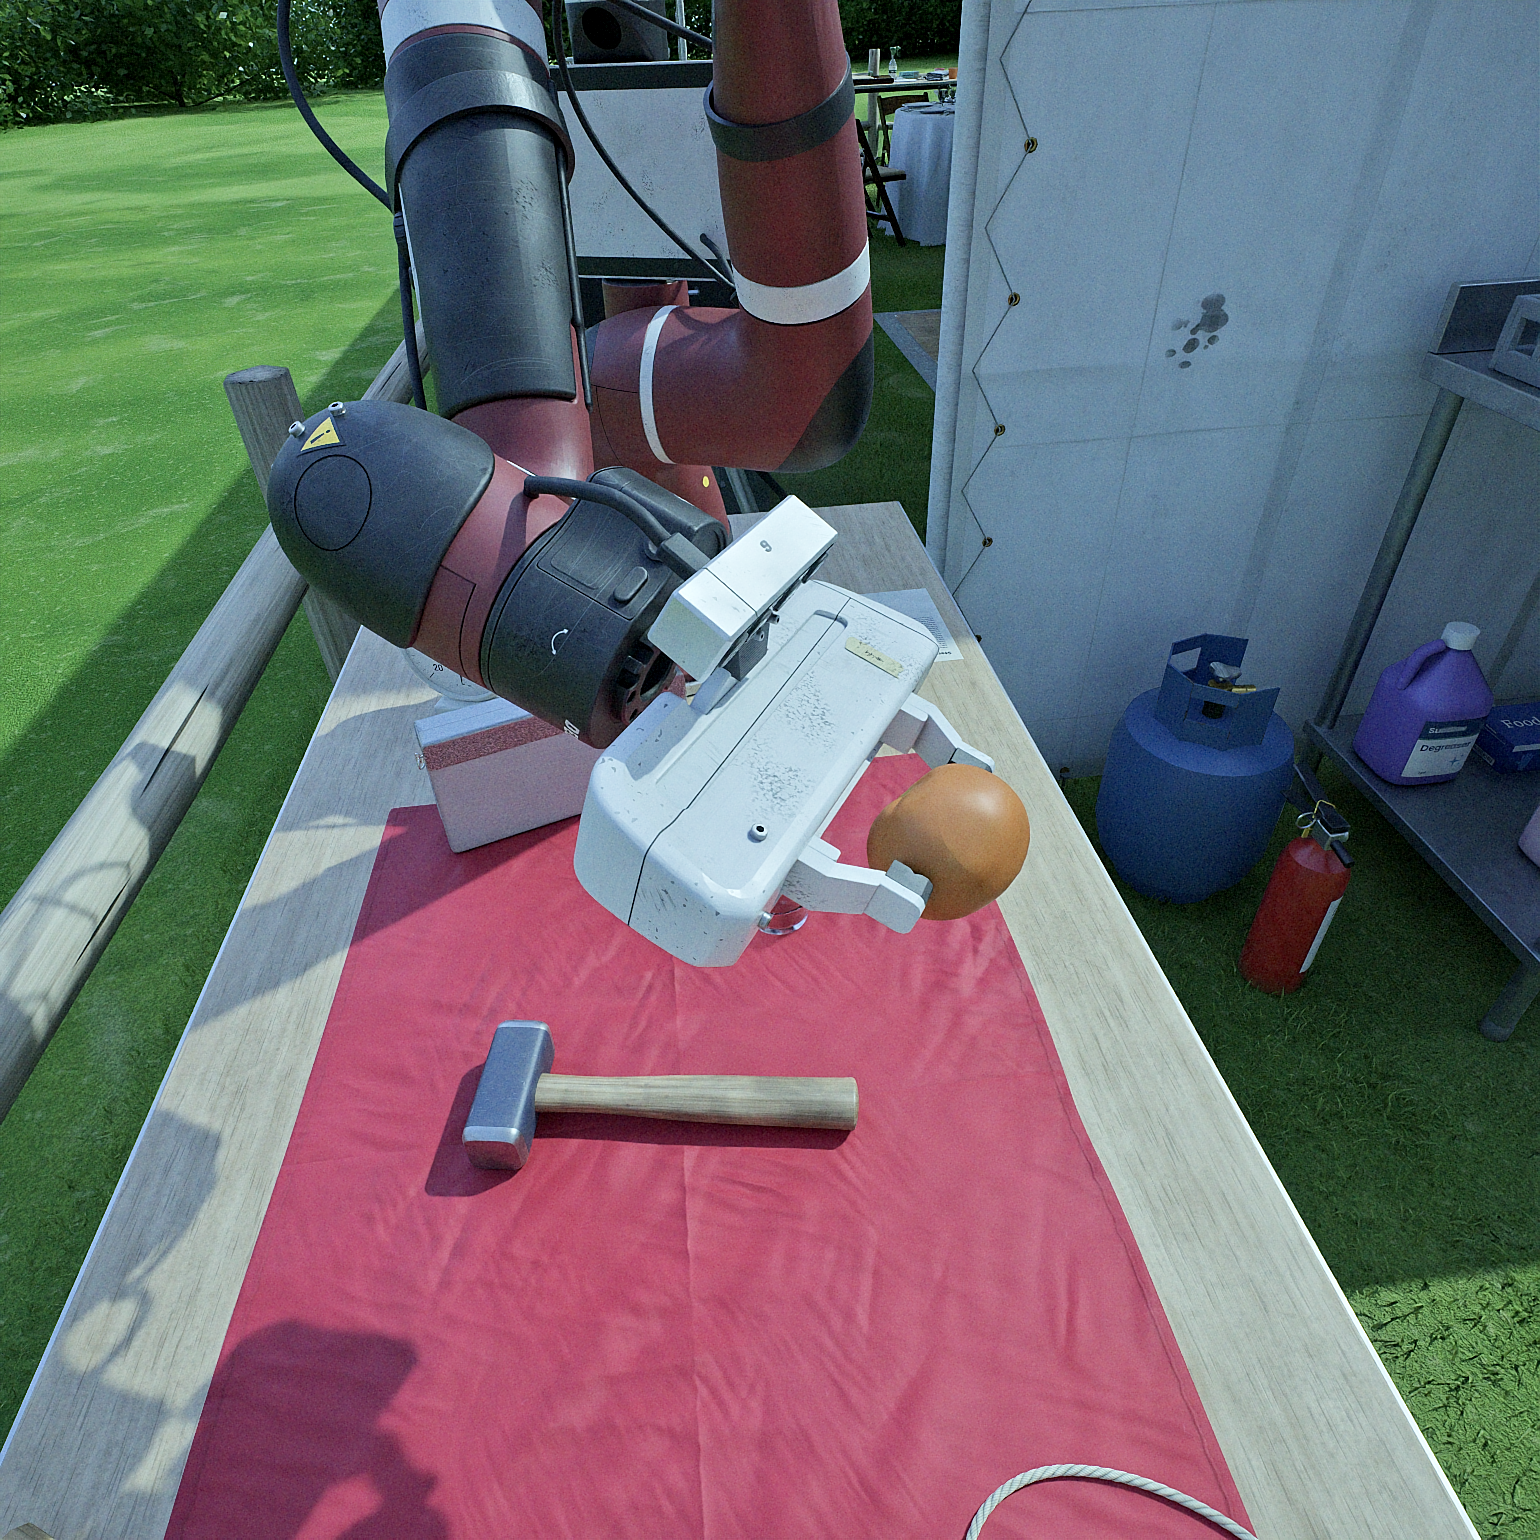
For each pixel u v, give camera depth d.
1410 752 1.726
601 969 0.782
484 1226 0.619
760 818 0.335
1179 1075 0.687
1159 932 1.768
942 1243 0.599
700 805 0.332
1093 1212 0.611
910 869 0.350
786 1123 0.651
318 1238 0.617
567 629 0.363
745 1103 0.651
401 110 0.506
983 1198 0.621
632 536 0.373
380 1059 0.722
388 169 0.534
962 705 1.057
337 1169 0.653
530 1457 0.518
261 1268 0.603
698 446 0.864
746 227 0.691
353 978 0.784
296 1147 0.667
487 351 0.511
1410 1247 1.315
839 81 0.623
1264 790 1.620
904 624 0.438
